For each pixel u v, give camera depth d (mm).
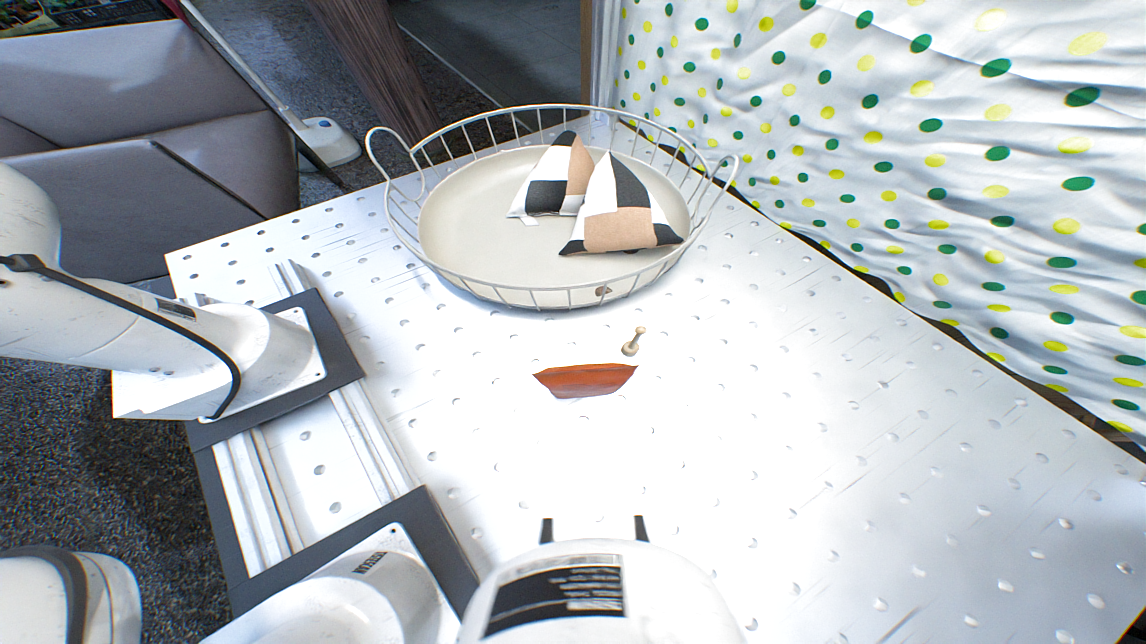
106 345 270
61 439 1059
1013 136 327
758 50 448
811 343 476
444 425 427
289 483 396
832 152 451
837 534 366
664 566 104
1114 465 403
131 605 150
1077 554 356
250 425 396
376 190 639
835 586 345
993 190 359
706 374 456
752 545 370
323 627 239
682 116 625
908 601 338
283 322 412
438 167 669
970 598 339
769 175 550
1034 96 303
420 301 517
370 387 452
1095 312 360
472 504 384
